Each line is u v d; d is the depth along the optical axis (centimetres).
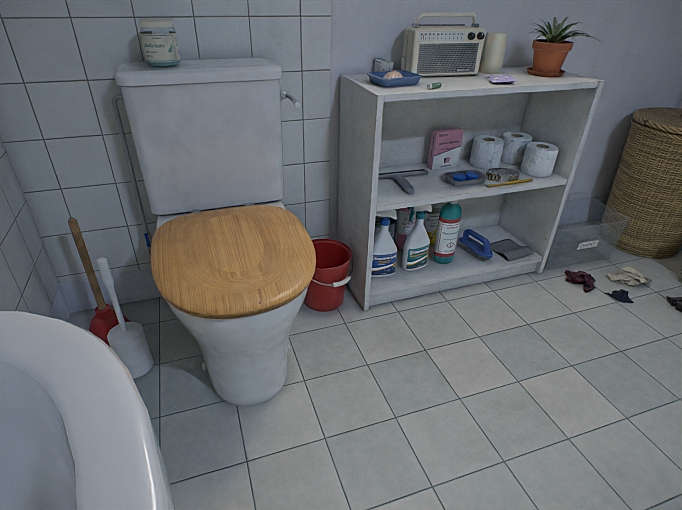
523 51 158.2
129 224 142.6
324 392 124.8
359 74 140.2
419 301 160.7
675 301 160.1
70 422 20.0
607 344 143.4
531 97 165.1
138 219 142.7
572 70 169.3
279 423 115.9
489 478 104.1
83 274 146.1
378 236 152.0
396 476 104.1
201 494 99.7
